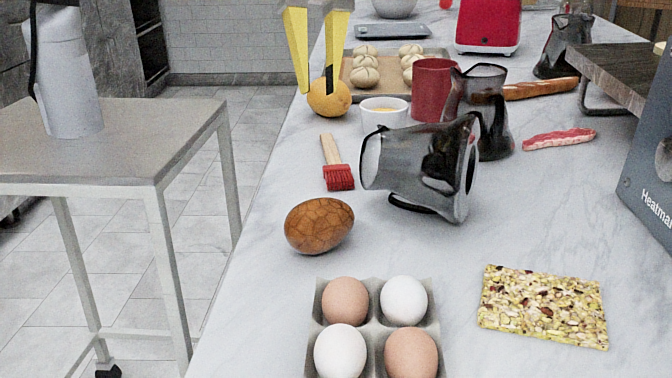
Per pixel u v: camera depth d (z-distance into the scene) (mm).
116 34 3355
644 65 851
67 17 953
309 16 4101
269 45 4211
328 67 637
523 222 683
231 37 4198
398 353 430
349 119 1027
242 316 539
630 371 466
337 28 629
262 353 494
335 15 627
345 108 1008
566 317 515
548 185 770
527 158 852
